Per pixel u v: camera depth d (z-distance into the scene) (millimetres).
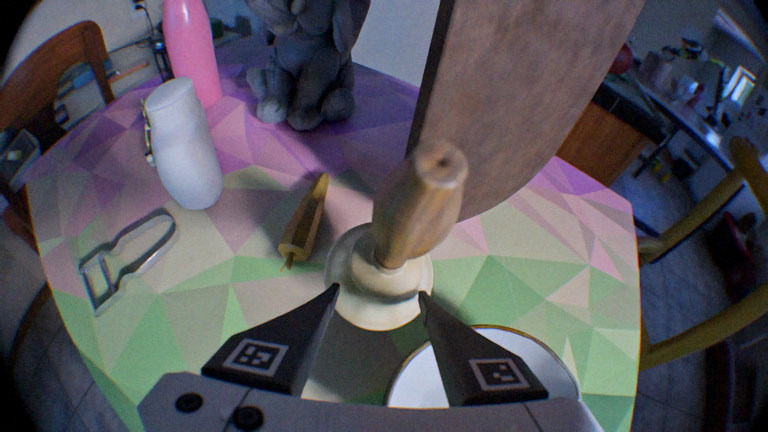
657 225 1763
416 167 58
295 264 260
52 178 243
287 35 277
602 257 336
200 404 54
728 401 662
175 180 221
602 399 215
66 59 277
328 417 61
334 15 284
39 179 233
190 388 59
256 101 412
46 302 659
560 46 160
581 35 158
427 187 58
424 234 72
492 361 96
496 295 276
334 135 386
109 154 293
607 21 155
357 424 60
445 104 162
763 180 327
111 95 434
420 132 175
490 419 64
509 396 78
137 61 577
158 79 425
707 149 888
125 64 582
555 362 184
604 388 223
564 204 388
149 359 173
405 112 455
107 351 162
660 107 957
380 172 356
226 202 287
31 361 450
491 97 175
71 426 416
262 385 74
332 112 375
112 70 557
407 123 435
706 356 1056
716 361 943
